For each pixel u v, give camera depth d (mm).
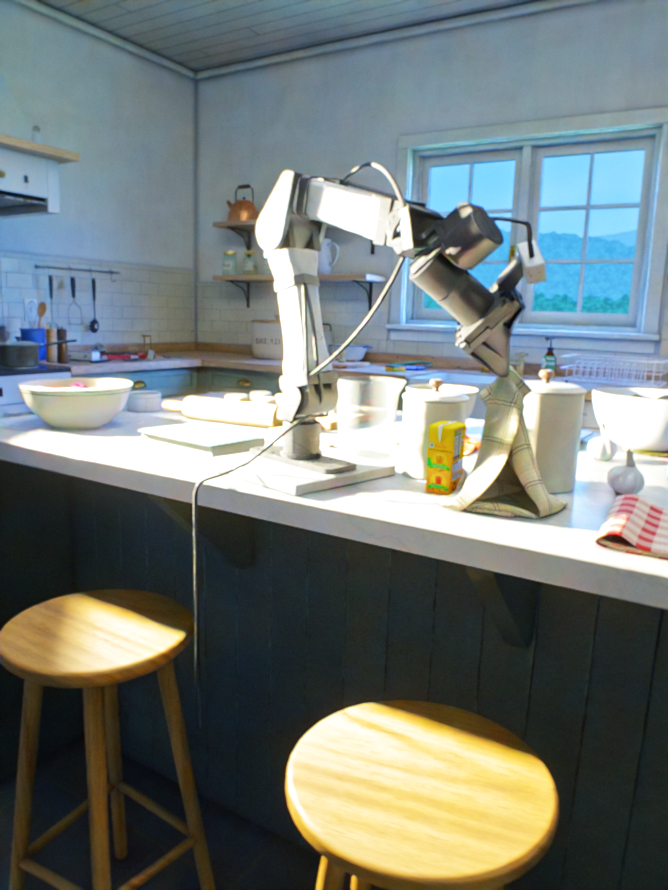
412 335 3769
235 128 4196
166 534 1557
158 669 1169
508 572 804
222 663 1526
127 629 1127
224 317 4459
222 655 1522
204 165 4367
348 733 864
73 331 3761
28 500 1622
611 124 3078
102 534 1680
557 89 3190
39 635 1094
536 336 3412
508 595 953
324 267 3800
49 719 1755
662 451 1379
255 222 3931
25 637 1085
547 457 1024
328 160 3891
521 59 3254
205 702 1576
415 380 3137
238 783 1560
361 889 956
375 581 1276
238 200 4047
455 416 1081
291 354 1069
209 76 4209
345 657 1340
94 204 3777
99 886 1058
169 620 1166
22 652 1037
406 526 867
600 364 3073
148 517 1580
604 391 1505
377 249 3815
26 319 3493
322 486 1007
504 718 1178
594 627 1071
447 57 3440
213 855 1455
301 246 1070
